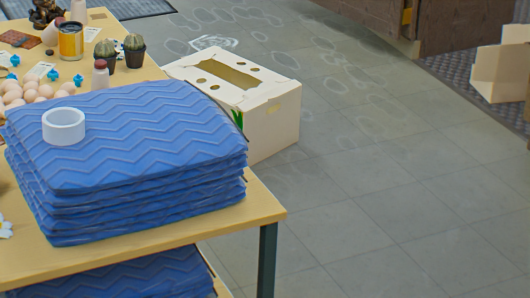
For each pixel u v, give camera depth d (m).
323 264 3.374
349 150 4.060
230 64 4.151
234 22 5.222
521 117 4.345
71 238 2.266
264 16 5.303
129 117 2.477
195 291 2.522
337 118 4.303
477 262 3.402
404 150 4.069
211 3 5.452
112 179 2.248
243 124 3.822
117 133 2.404
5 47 3.219
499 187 3.832
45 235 2.281
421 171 3.925
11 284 2.154
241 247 3.451
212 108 2.546
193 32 5.095
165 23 5.192
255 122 3.868
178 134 2.417
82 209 2.232
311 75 4.675
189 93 2.619
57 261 2.213
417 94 4.522
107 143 2.362
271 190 3.780
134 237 2.300
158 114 2.497
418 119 4.309
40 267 2.192
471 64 4.820
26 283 2.169
